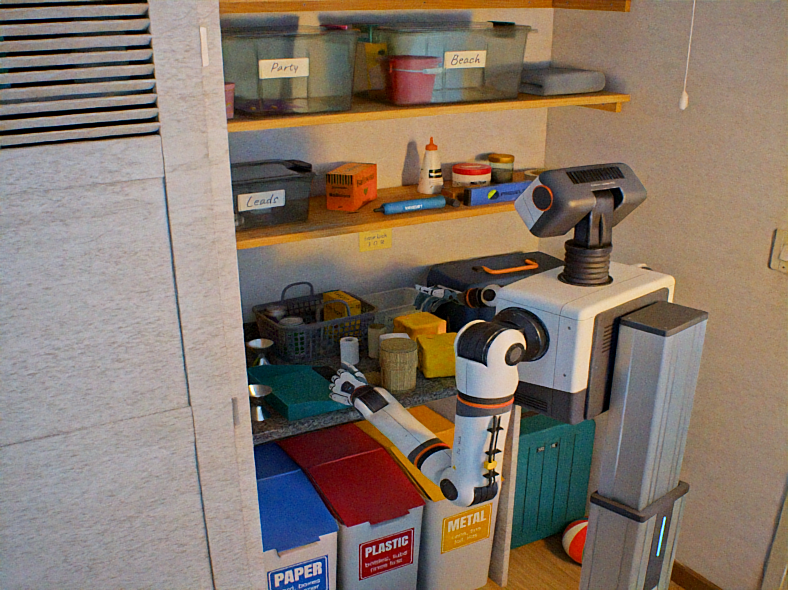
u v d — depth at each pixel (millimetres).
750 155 2168
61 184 1427
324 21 2283
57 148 1401
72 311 1527
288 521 2322
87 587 1764
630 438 1638
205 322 1651
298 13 2241
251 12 2164
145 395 1659
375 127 2478
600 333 1562
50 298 1500
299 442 2611
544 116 2740
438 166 2481
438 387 2261
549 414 1644
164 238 1556
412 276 2742
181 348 1656
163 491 1761
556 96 2375
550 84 2347
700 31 2193
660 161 2413
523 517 2825
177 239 1560
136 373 1632
